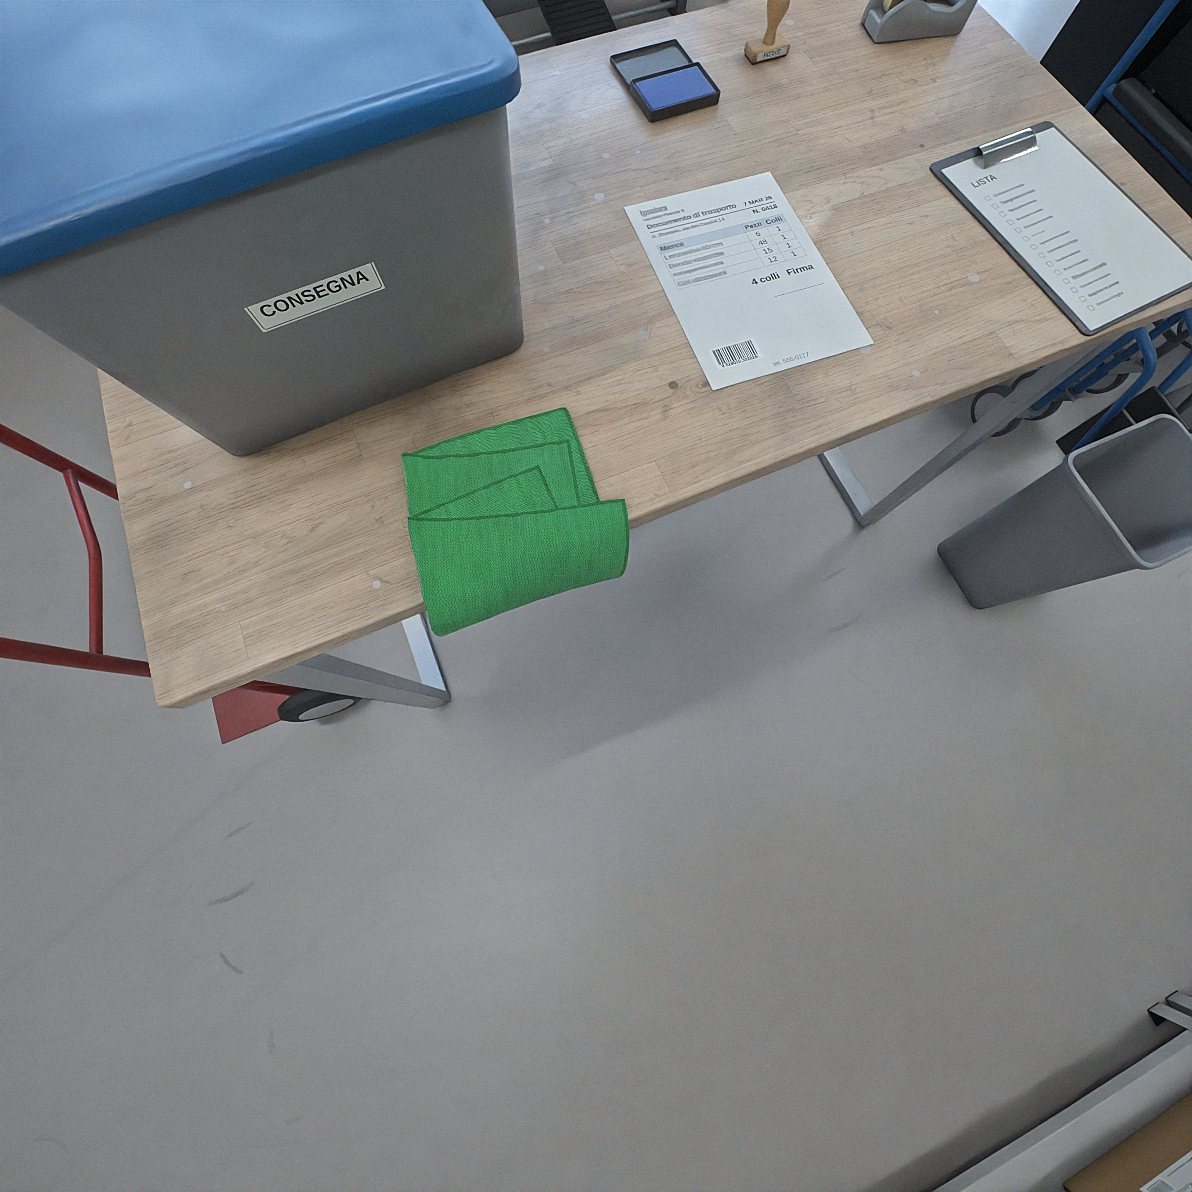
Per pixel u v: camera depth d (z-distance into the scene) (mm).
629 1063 1141
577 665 1384
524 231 656
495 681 1371
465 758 1318
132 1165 1077
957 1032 1159
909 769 1317
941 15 746
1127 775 1314
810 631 1413
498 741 1330
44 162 320
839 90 736
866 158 698
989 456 1565
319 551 537
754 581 1451
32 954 1186
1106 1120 1014
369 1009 1166
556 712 1350
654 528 1492
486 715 1347
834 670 1385
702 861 1256
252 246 372
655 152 697
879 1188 1078
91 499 1507
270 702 1344
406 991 1176
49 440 1561
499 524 528
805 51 760
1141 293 634
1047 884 1244
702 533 1489
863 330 616
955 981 1187
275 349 460
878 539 1488
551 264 642
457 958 1196
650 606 1429
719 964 1196
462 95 336
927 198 679
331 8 363
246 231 361
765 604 1433
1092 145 712
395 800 1289
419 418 580
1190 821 1283
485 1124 1108
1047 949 1205
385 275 442
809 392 593
